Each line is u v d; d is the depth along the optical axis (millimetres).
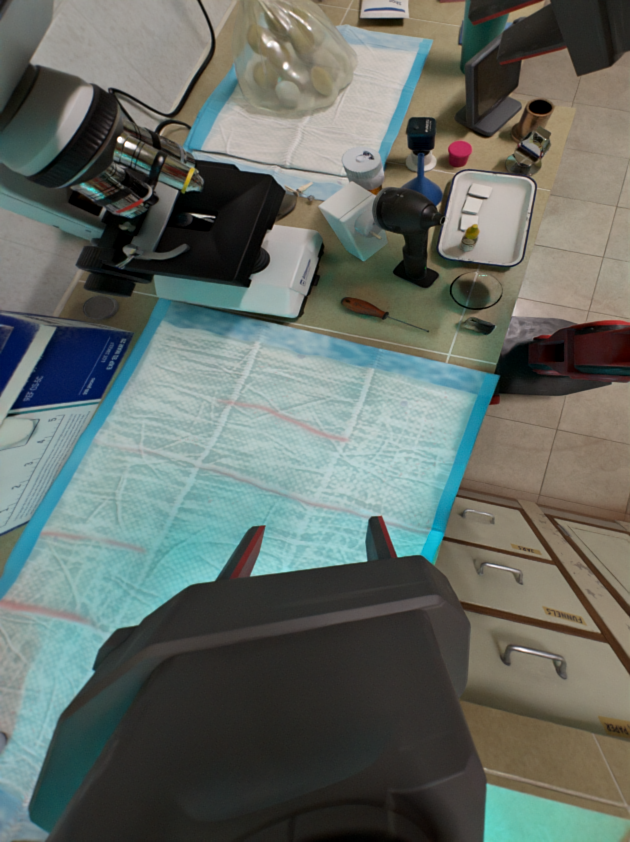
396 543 346
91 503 353
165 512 352
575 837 304
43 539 348
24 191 185
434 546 346
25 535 345
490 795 310
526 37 189
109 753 54
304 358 384
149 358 383
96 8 339
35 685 325
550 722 381
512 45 195
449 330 392
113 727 67
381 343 389
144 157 150
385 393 375
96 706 66
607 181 1394
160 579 341
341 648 77
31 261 359
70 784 63
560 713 424
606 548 916
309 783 50
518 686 449
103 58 359
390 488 357
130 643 78
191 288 338
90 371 355
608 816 306
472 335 390
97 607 337
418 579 102
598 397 1231
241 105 442
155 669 70
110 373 379
